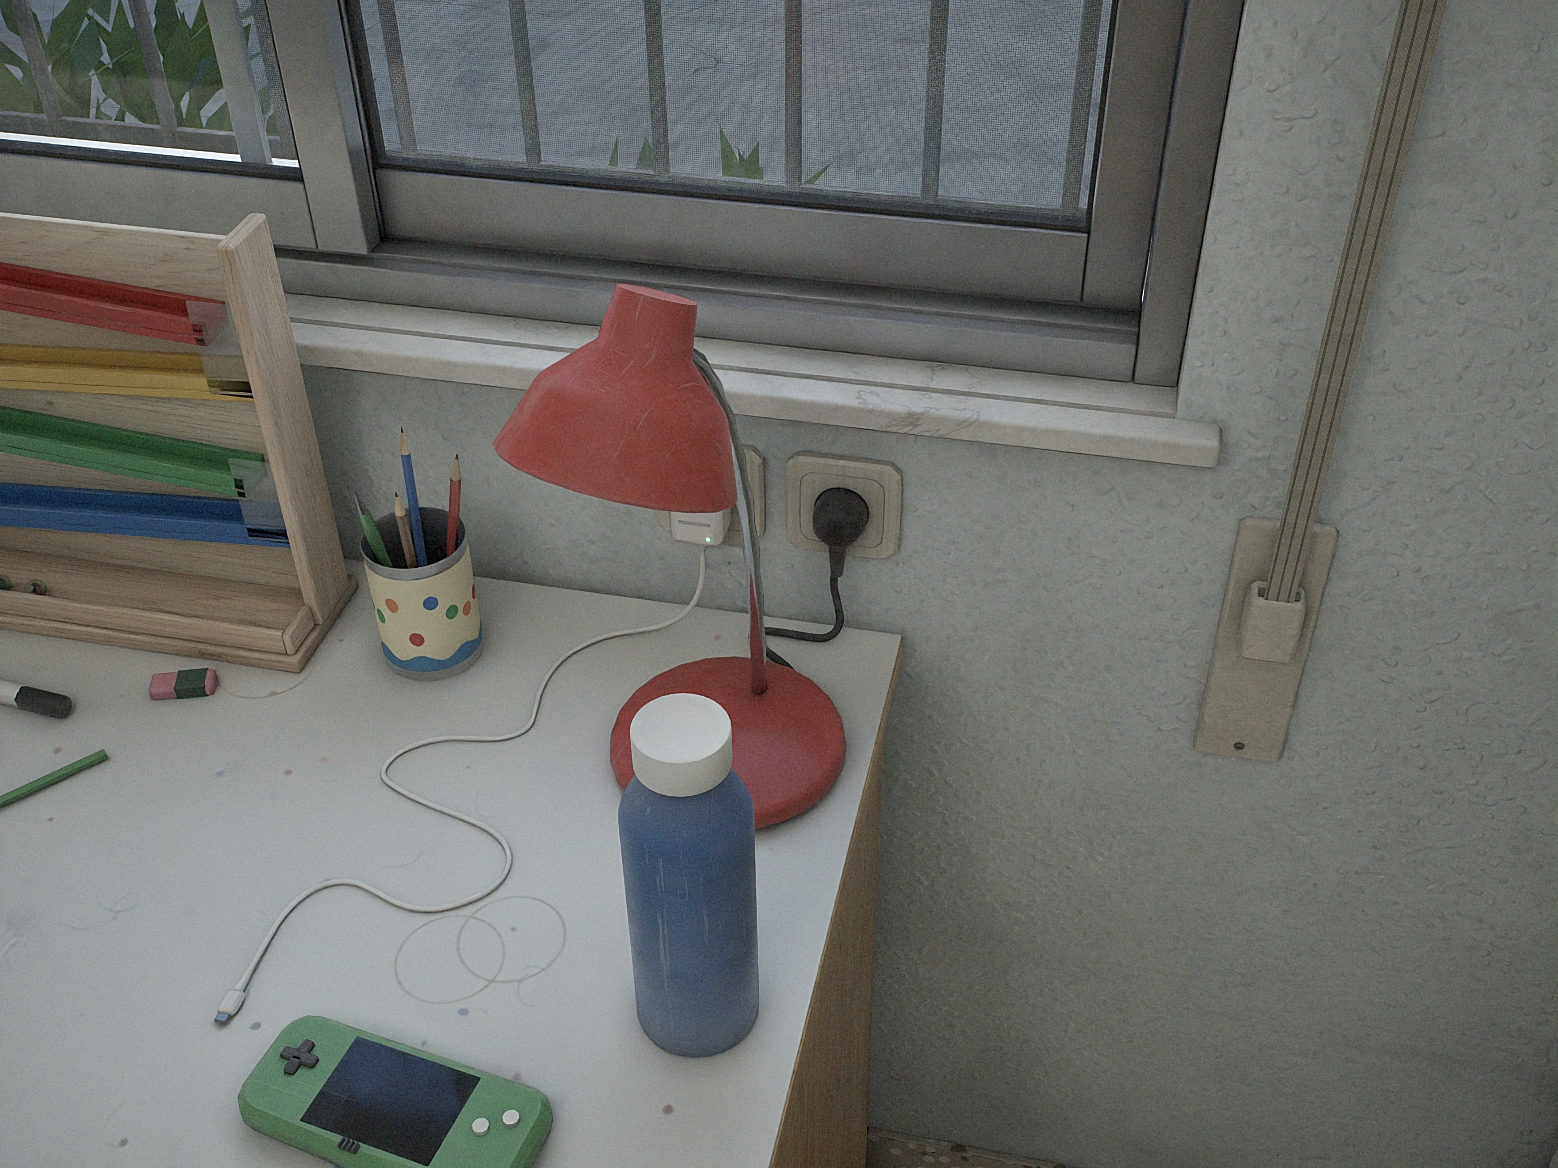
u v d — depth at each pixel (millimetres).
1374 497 1073
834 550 1162
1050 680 1233
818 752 1096
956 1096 1587
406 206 1183
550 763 1119
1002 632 1214
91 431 1186
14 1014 963
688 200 1129
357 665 1200
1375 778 1221
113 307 1077
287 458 1126
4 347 1154
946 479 1140
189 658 1209
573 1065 930
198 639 1199
